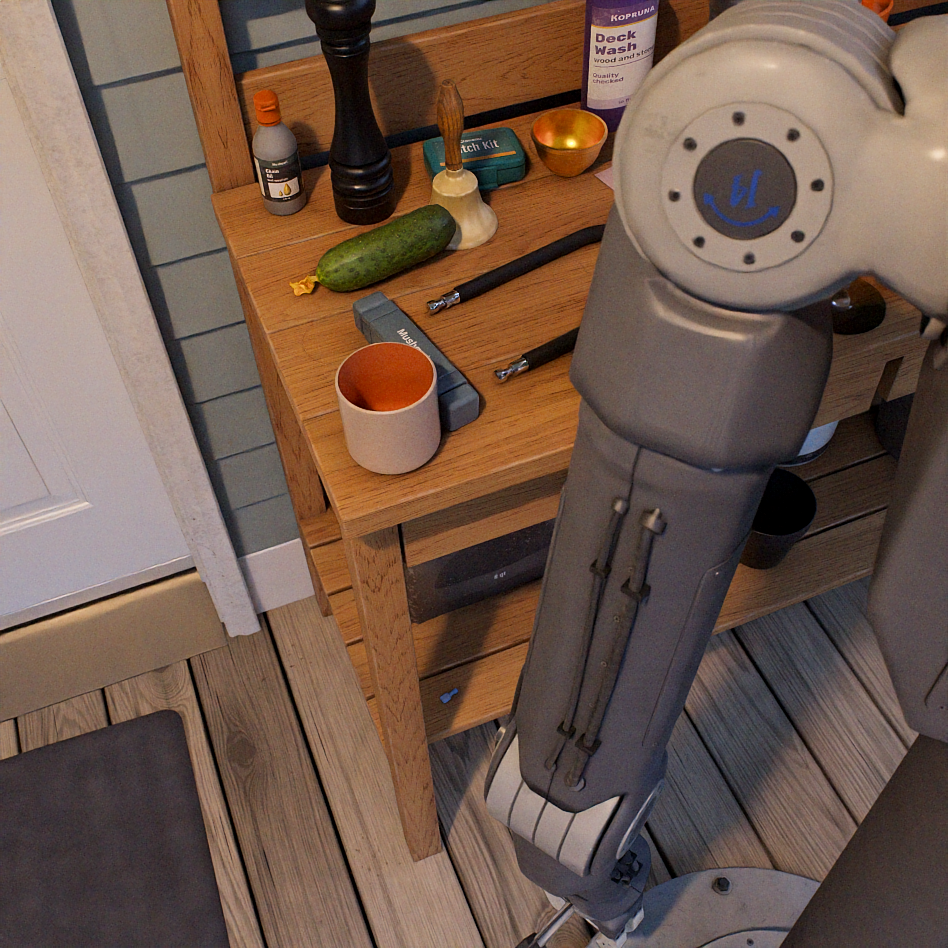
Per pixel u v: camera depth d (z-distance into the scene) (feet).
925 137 1.208
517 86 3.975
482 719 4.548
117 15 3.380
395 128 3.908
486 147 3.697
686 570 1.724
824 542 5.064
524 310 3.313
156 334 4.174
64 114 3.411
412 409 2.714
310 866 5.037
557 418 3.025
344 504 2.851
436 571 4.574
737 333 1.406
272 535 5.512
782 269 1.327
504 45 3.829
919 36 1.248
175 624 5.883
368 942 4.812
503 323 3.278
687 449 1.520
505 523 3.324
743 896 4.744
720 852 5.027
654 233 1.374
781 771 5.275
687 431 1.504
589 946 4.628
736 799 5.213
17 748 5.458
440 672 4.712
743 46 1.235
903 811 2.137
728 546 1.712
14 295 4.410
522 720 2.203
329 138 3.835
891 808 2.214
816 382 1.503
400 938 4.819
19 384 4.776
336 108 3.346
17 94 3.710
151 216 3.945
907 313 3.263
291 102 3.677
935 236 1.232
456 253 3.495
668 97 1.286
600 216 3.599
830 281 1.330
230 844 5.113
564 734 2.024
